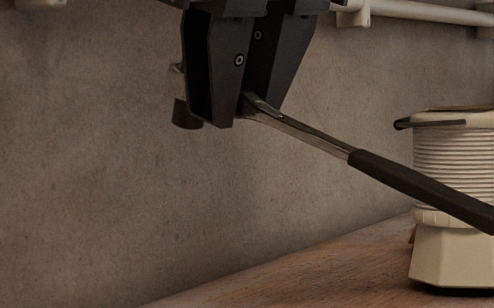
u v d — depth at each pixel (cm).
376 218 111.2
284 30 62.3
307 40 64.5
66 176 65.5
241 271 84.1
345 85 103.9
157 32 74.8
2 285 59.9
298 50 64.1
